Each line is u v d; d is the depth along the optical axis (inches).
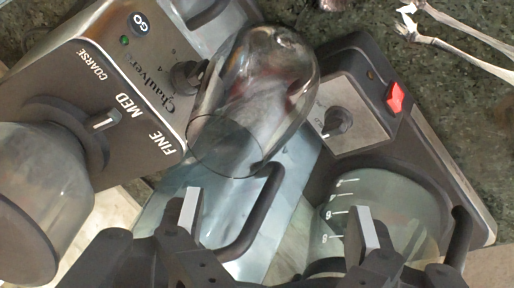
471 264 54.37
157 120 20.88
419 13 24.14
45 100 21.67
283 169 22.71
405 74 26.05
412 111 25.82
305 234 29.84
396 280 9.39
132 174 23.02
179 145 21.30
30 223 18.58
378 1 24.41
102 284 8.30
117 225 36.93
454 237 24.38
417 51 25.19
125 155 22.47
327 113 24.56
